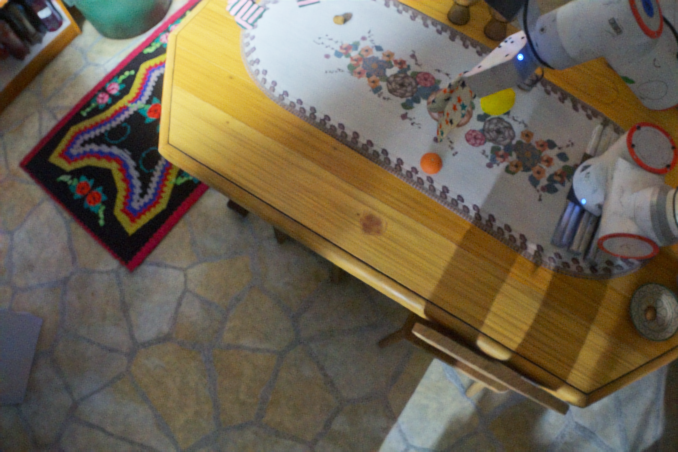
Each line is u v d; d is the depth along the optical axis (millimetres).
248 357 1682
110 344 1699
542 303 980
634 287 987
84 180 1922
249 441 1583
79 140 1990
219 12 1261
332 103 1150
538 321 968
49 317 1733
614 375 924
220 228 1849
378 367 1666
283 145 1114
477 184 1073
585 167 1017
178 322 1727
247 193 1075
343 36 1221
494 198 1061
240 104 1155
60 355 1683
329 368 1667
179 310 1742
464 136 1115
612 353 940
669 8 531
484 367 806
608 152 910
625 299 978
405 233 1038
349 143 1112
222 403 1628
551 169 1085
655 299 971
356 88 1164
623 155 846
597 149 1069
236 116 1143
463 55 1197
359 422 1602
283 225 1052
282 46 1212
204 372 1665
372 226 1044
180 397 1635
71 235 1847
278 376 1659
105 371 1665
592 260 984
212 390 1644
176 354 1687
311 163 1097
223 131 1130
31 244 1836
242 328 1718
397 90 1161
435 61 1191
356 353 1684
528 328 963
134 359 1681
